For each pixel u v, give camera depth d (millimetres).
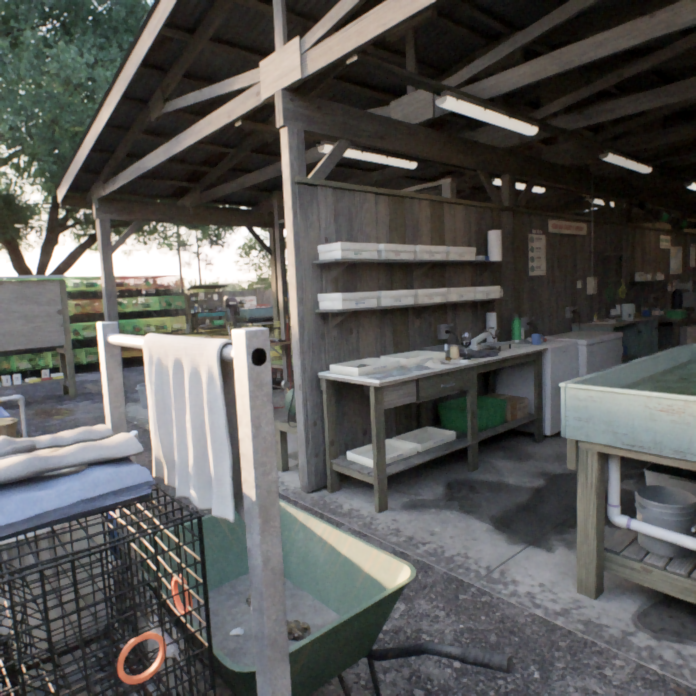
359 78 5347
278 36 3309
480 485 3611
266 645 748
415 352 4086
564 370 4688
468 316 4705
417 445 3681
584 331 5731
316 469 3606
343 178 8076
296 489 3696
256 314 19884
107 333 1223
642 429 2009
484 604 2252
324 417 3552
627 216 7063
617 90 6363
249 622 1621
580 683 1777
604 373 2484
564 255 5875
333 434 3577
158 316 12157
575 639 2000
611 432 2101
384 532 2974
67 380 7724
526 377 4691
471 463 3868
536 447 4393
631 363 2708
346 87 5371
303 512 1891
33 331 7338
